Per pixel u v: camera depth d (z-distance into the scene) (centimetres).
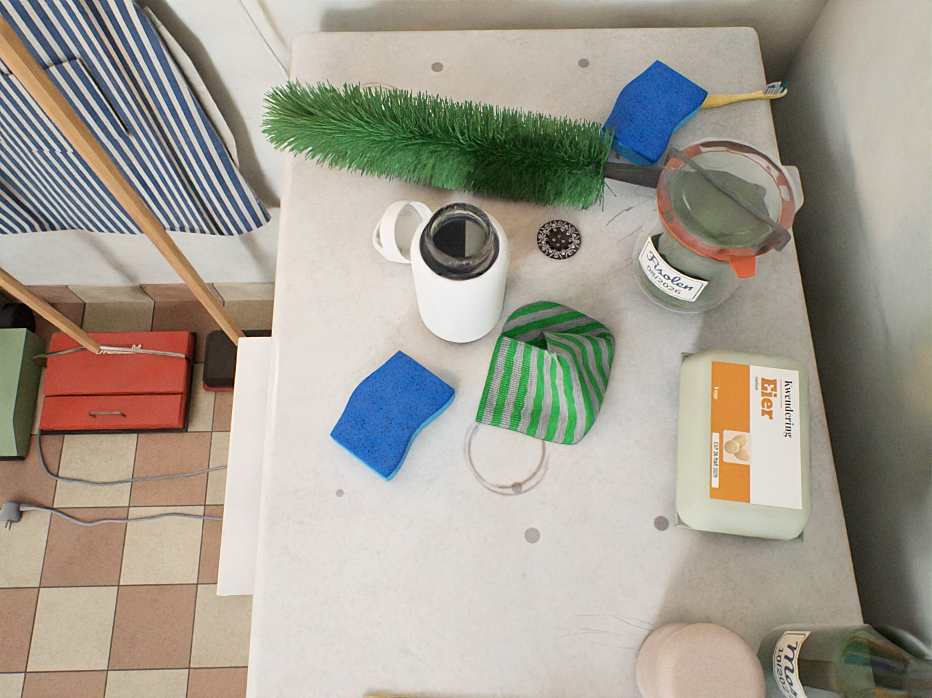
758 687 54.9
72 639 143.0
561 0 88.3
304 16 89.9
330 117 71.4
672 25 92.3
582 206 74.3
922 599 72.9
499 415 69.2
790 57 98.0
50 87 77.0
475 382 70.8
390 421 66.6
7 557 147.8
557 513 66.9
